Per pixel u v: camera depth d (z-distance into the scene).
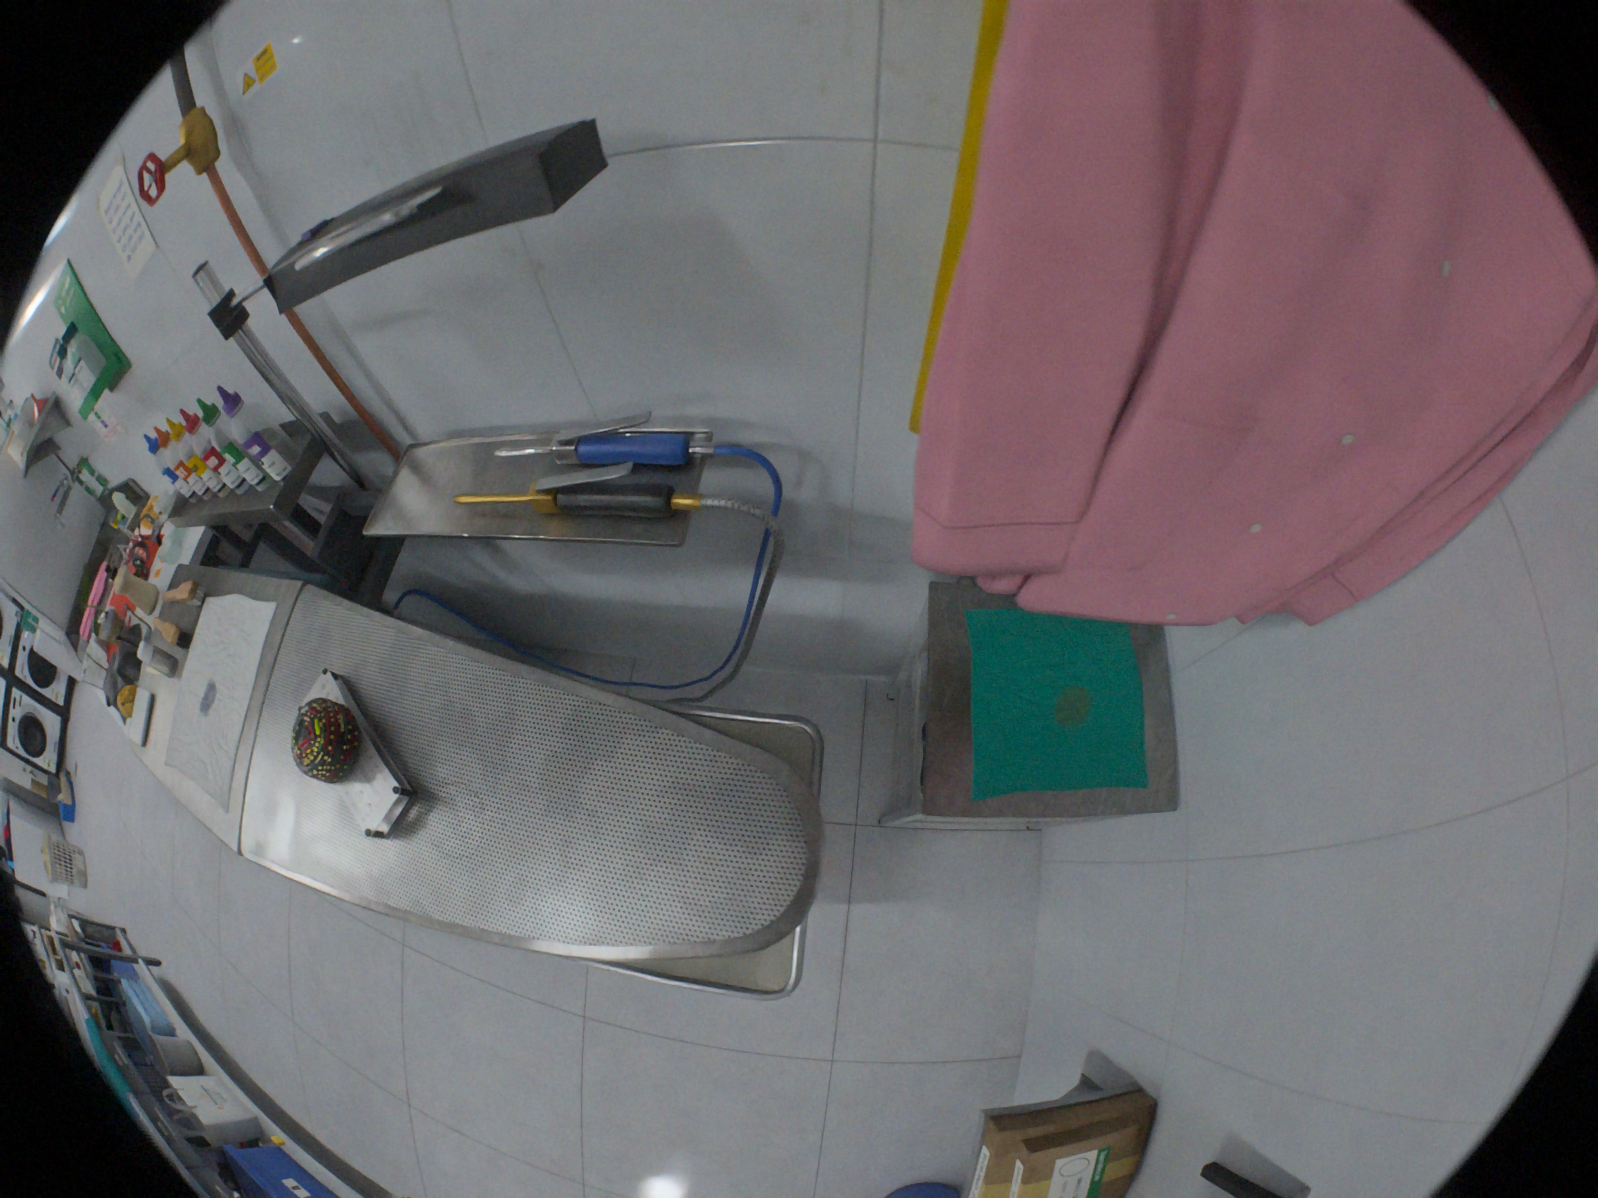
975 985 1.023
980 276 0.170
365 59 0.122
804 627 1.079
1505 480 0.135
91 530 0.592
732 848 0.350
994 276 0.168
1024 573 0.366
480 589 1.060
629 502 0.467
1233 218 0.113
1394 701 0.293
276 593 0.444
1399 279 0.093
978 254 0.162
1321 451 0.206
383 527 0.501
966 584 0.797
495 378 0.497
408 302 0.381
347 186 0.234
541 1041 0.932
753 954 0.662
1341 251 0.101
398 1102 0.744
